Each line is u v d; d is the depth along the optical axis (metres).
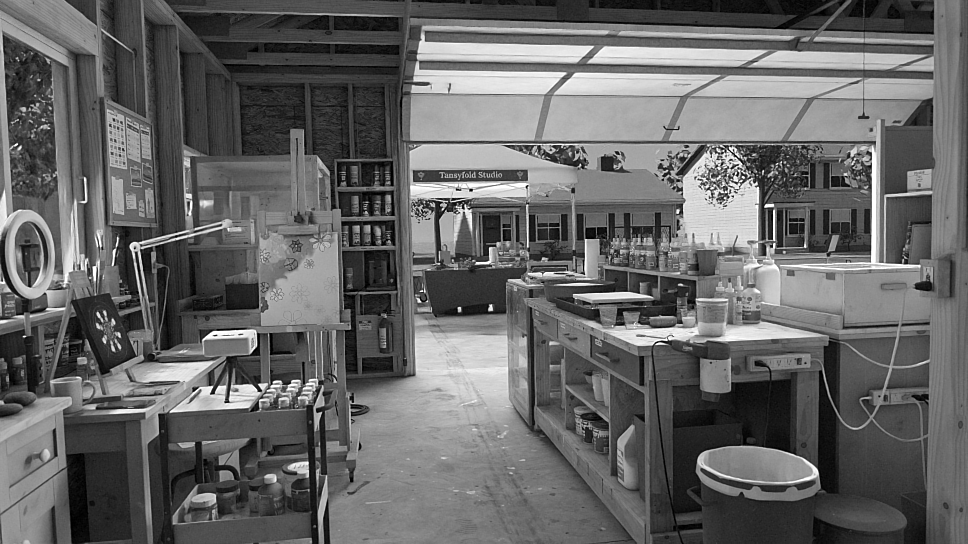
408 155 5.739
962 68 1.723
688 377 2.235
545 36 3.903
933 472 1.848
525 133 5.765
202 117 4.651
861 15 6.502
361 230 5.710
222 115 5.246
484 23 3.730
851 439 2.367
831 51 4.205
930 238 4.306
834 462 2.388
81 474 2.895
